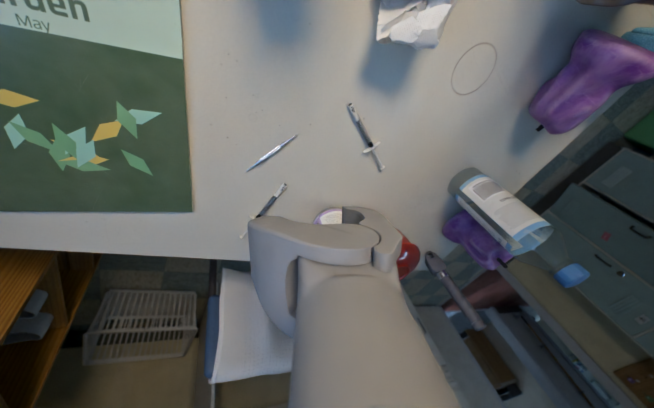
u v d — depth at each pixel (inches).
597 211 68.01
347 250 5.72
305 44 10.05
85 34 8.08
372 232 6.65
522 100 14.86
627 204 66.16
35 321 28.63
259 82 10.52
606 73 11.37
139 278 58.43
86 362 56.89
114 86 9.16
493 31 11.70
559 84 13.01
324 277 5.49
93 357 62.61
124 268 55.19
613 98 16.81
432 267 22.74
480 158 17.26
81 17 7.81
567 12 12.03
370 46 10.73
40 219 11.92
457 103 13.80
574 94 12.44
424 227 21.09
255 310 26.53
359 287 4.88
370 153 14.49
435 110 13.72
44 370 28.89
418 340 4.00
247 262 64.89
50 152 10.01
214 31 9.03
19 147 9.63
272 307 7.55
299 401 3.40
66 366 59.47
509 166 18.68
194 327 59.28
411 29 8.82
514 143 17.16
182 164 11.77
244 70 10.08
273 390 73.42
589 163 74.68
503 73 13.32
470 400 91.38
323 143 13.24
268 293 7.58
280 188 14.16
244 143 12.10
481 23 11.31
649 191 63.40
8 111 8.84
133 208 12.60
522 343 139.36
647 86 60.87
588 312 80.81
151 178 11.82
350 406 2.87
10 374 27.62
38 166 10.23
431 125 14.32
